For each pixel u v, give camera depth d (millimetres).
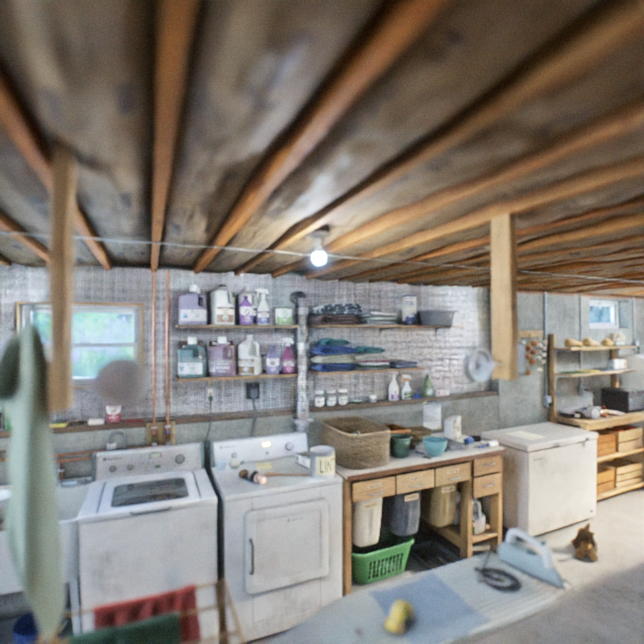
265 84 696
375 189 1242
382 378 3710
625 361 4700
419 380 3876
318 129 863
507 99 750
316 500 2456
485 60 654
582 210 1440
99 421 2717
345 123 872
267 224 1733
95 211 1453
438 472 2984
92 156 966
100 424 2717
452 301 4048
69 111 758
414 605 1384
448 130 903
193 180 1277
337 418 3320
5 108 751
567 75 667
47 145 989
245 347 2959
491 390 4224
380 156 999
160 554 2117
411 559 3200
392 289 3767
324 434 3111
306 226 1724
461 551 3181
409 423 3685
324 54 637
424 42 629
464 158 1030
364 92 767
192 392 3050
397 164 1092
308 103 825
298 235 1846
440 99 742
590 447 3766
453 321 4048
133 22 566
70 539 2049
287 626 2388
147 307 2933
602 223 1754
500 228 1529
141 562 2079
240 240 2004
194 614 1228
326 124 841
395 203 1423
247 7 527
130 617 1156
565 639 2295
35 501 885
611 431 4387
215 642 2220
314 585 2463
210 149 1006
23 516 870
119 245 2167
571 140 946
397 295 3786
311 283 3446
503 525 3646
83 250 2251
